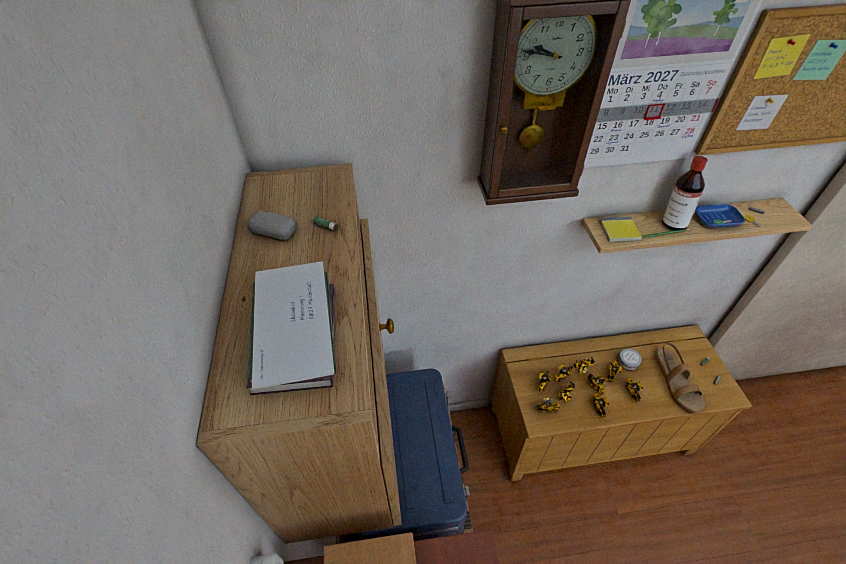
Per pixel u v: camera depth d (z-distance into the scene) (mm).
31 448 346
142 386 509
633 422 1586
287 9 855
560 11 828
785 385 2181
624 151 1184
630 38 973
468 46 948
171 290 606
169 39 694
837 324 1924
